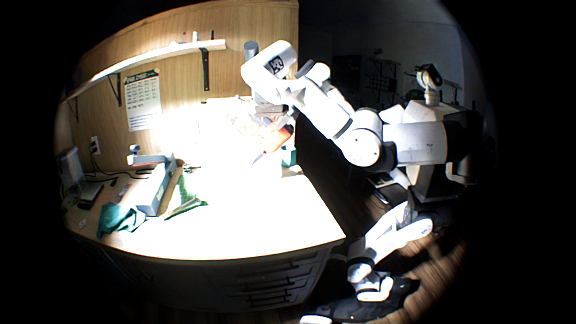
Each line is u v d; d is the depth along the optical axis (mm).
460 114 199
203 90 725
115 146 696
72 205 364
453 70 861
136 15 1290
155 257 370
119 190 602
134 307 552
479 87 919
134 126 693
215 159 875
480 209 1213
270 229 519
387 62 1723
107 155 695
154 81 640
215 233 489
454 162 227
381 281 798
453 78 901
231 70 718
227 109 729
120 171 750
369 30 1959
